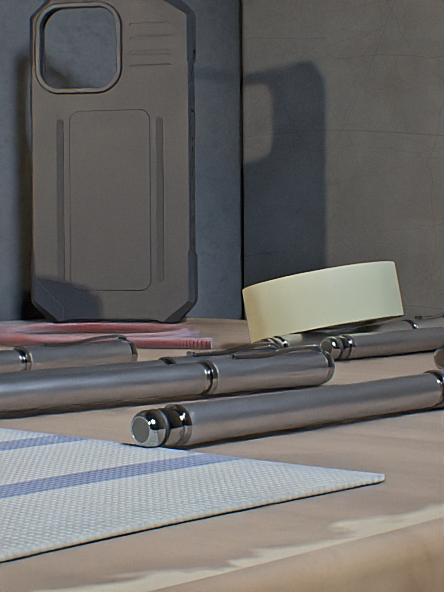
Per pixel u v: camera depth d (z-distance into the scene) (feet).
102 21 2.581
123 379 1.201
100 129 2.327
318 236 2.707
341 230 2.671
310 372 1.336
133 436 0.955
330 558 0.655
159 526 0.714
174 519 0.722
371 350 1.649
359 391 1.094
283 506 0.770
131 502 0.757
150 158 2.316
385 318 1.743
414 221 2.564
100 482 0.819
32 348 1.456
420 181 2.552
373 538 0.687
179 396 1.295
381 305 1.700
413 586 0.691
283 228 2.762
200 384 1.254
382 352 1.666
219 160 2.804
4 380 1.132
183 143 2.306
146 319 2.329
